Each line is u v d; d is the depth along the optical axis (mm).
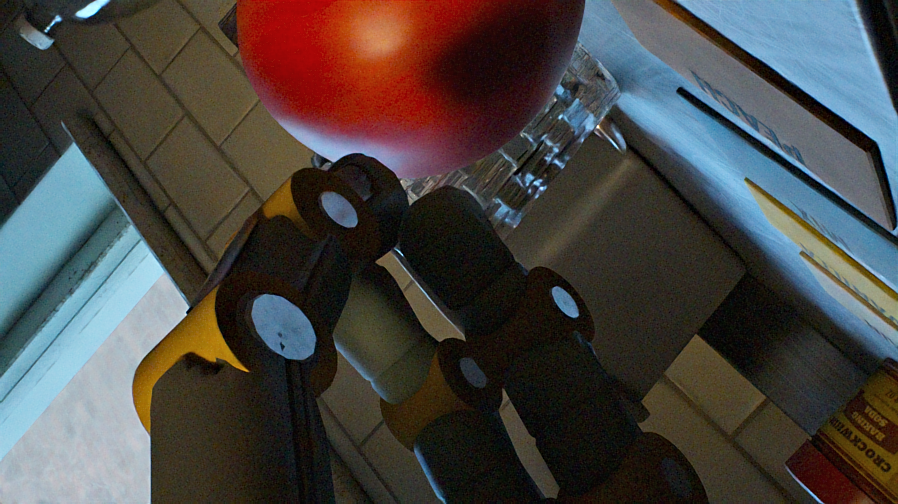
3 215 1288
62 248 1359
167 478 107
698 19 215
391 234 157
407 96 205
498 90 209
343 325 159
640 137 527
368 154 219
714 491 774
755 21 184
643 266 651
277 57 210
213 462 105
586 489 144
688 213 648
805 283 530
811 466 515
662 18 228
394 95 205
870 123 184
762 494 757
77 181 1309
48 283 1380
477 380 162
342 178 156
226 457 105
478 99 209
